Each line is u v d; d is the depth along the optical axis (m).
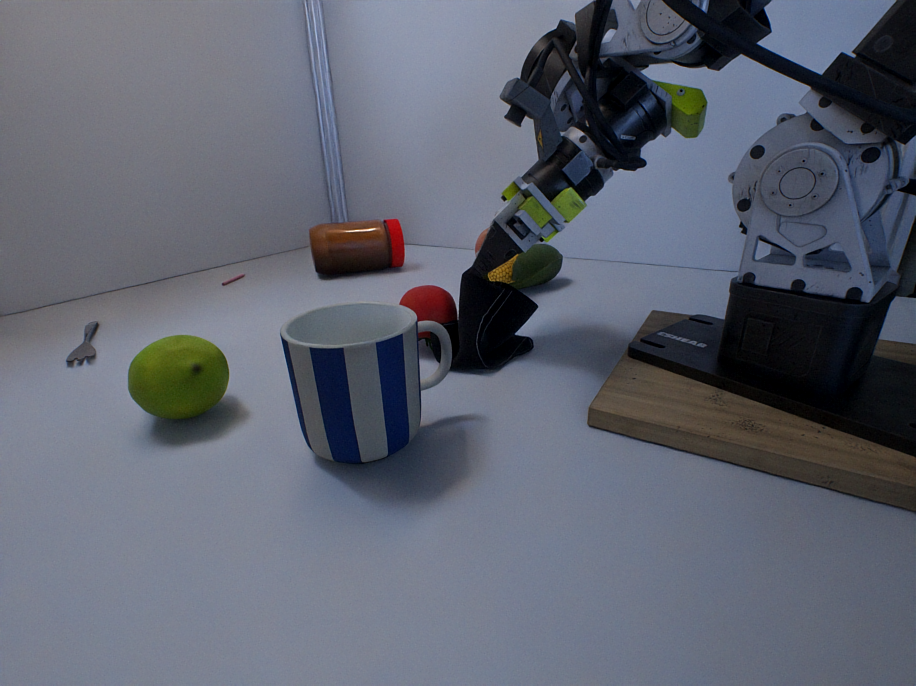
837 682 0.173
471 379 0.414
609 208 0.798
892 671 0.176
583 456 0.305
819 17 0.586
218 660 0.188
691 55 0.341
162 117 0.762
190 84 0.789
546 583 0.217
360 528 0.252
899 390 0.317
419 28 0.862
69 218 0.680
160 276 0.802
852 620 0.195
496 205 0.905
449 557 0.232
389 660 0.186
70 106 0.659
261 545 0.243
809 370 0.316
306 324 0.315
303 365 0.267
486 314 0.437
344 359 0.260
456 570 0.225
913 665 0.178
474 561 0.230
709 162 0.700
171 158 0.784
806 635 0.190
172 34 0.753
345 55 0.965
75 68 0.656
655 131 0.393
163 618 0.206
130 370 0.332
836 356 0.304
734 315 0.347
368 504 0.269
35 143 0.634
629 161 0.385
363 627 0.199
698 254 0.751
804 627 0.193
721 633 0.192
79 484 0.295
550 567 0.225
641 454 0.305
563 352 0.462
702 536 0.240
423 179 0.971
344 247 0.750
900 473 0.254
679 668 0.179
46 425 0.363
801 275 0.309
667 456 0.302
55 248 0.673
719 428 0.299
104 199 0.713
